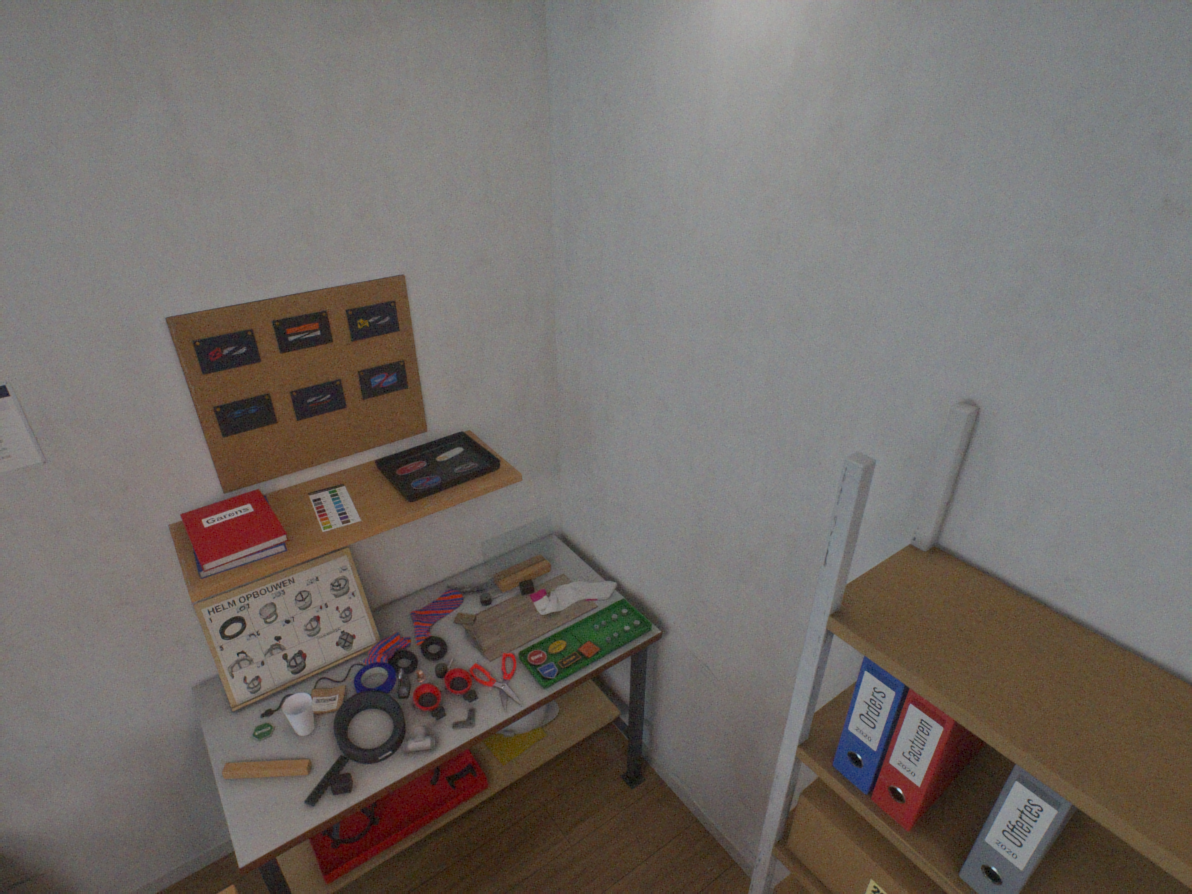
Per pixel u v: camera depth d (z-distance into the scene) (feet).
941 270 3.841
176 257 5.146
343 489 6.387
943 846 3.817
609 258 6.331
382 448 6.868
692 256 5.435
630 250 6.046
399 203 5.958
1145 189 2.984
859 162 4.046
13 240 4.547
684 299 5.664
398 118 5.662
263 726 6.257
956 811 3.994
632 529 7.461
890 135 3.844
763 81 4.414
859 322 4.377
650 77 5.217
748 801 7.198
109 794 6.669
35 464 5.151
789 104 4.310
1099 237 3.179
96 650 6.014
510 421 7.680
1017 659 3.514
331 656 6.880
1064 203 3.254
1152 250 3.030
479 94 5.969
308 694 6.585
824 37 3.985
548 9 5.960
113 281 4.974
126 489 5.615
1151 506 3.336
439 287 6.507
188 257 5.192
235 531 5.601
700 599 6.797
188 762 7.052
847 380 4.587
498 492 8.013
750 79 4.490
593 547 8.343
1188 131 2.808
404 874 7.639
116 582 5.875
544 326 7.412
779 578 5.744
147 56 4.560
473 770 7.689
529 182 6.600
